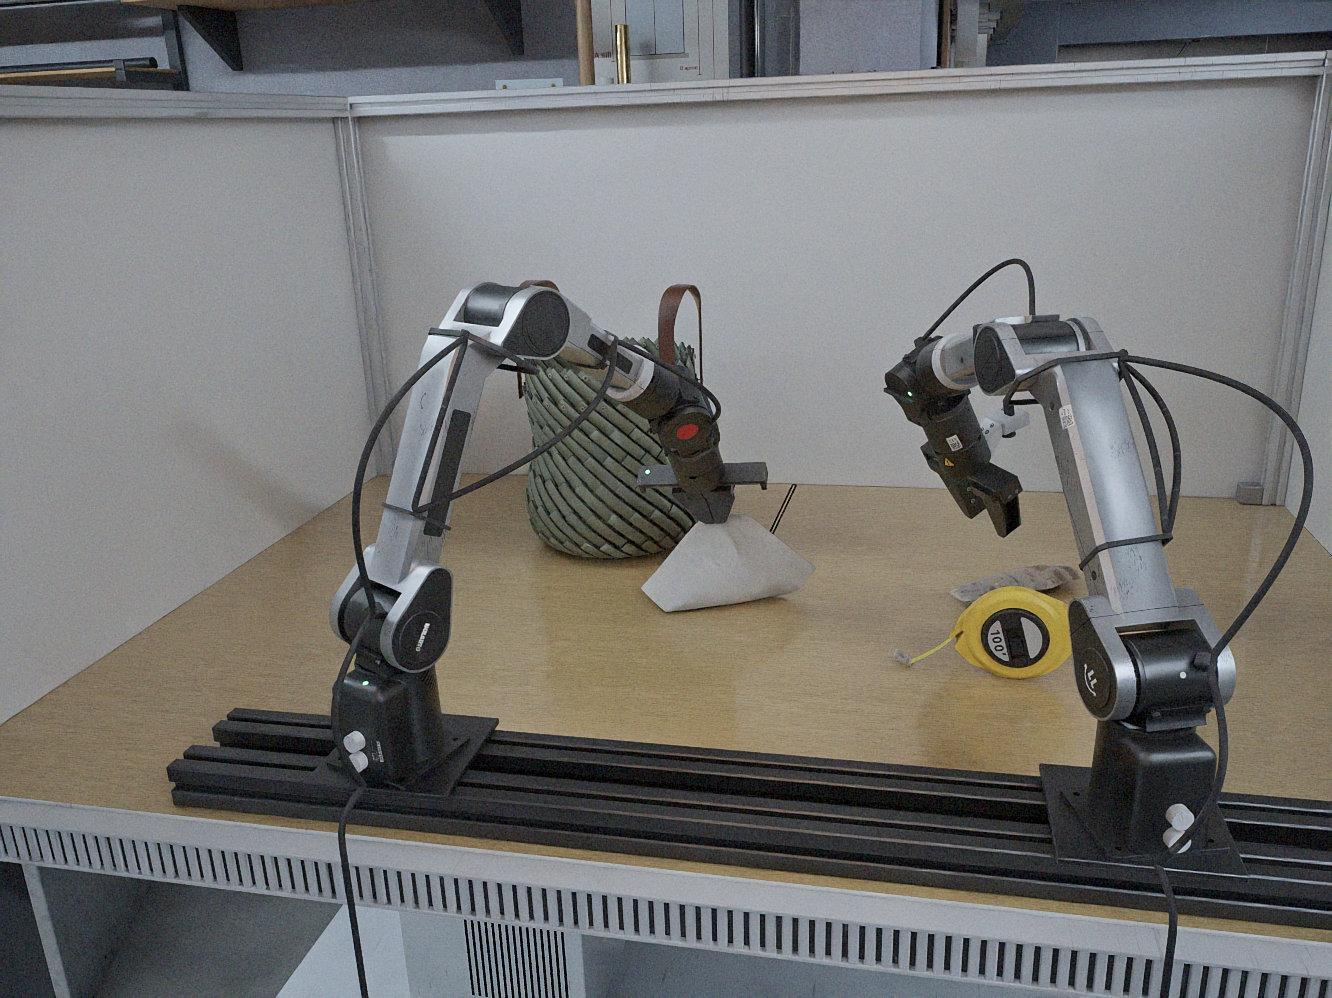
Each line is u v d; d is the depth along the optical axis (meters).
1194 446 1.654
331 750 1.020
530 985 1.534
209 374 1.464
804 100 1.618
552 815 0.904
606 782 0.973
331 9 2.347
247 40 2.415
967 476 1.237
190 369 1.425
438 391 0.919
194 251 1.425
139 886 2.222
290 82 2.421
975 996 1.606
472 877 0.888
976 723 1.076
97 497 1.269
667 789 0.917
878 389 1.729
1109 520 0.828
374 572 0.939
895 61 1.671
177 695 1.191
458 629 1.324
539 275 1.790
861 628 1.286
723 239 1.708
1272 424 1.598
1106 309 1.619
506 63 2.293
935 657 1.210
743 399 1.782
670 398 1.116
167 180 1.369
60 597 1.218
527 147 1.728
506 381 1.861
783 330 1.732
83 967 1.943
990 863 0.830
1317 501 1.496
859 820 0.871
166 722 1.136
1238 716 1.071
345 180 1.779
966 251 1.636
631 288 1.764
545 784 0.931
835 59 1.690
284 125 1.618
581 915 0.877
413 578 0.912
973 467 1.230
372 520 1.712
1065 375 0.864
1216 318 1.591
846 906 0.837
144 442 1.344
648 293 1.760
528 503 1.545
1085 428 0.850
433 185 1.781
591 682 1.185
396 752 0.928
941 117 1.586
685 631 1.296
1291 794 0.947
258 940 2.113
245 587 1.473
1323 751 1.008
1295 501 1.580
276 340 1.617
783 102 1.626
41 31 2.530
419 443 0.925
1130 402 1.654
